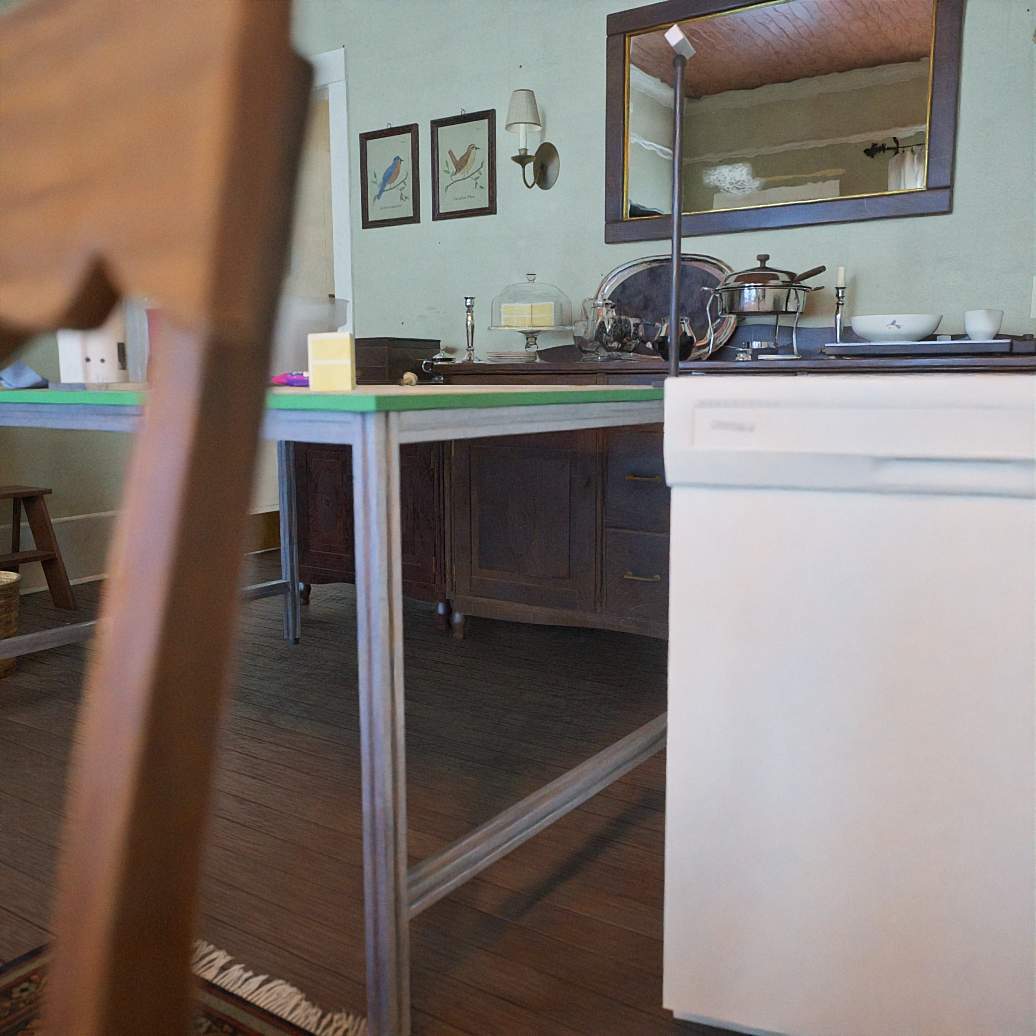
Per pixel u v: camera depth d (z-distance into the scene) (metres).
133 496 0.271
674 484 1.134
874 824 1.118
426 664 2.945
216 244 0.232
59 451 4.047
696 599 1.151
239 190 0.235
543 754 2.238
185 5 0.252
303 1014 1.326
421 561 3.341
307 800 1.998
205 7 0.244
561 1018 1.317
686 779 1.186
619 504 2.814
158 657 0.264
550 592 2.982
